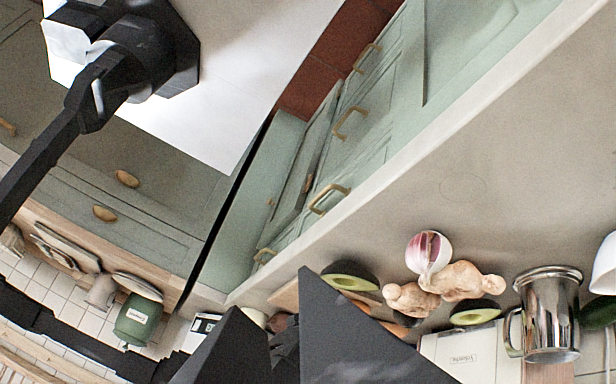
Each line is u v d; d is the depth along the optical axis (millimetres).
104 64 417
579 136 250
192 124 653
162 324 1469
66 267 1371
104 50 441
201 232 1149
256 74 519
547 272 410
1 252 1269
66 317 1286
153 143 1238
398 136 459
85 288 1312
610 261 291
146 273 981
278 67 498
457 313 523
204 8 445
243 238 1179
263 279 719
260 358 60
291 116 1559
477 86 279
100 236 990
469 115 274
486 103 259
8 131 986
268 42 468
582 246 360
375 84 816
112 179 1095
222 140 668
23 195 343
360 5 1082
